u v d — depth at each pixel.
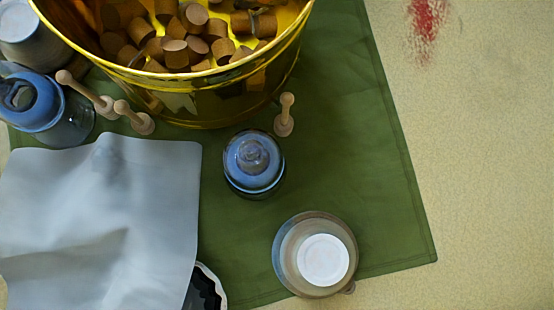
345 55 0.452
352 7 0.460
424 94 0.450
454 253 0.426
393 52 0.456
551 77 0.458
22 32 0.369
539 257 0.429
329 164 0.434
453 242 0.428
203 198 0.425
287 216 0.425
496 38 0.462
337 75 0.449
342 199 0.429
